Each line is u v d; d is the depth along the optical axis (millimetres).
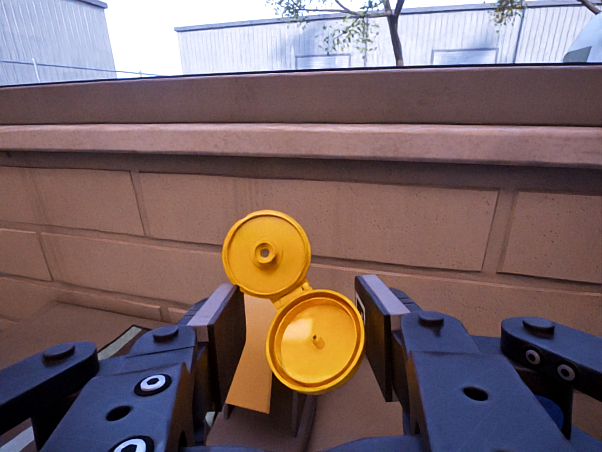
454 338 55
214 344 71
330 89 301
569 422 53
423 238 307
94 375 57
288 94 313
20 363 54
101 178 384
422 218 300
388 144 269
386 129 266
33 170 408
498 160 252
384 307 74
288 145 291
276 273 101
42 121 403
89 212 410
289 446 261
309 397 306
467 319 328
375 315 78
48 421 51
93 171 383
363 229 320
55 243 448
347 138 275
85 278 459
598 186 255
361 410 314
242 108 330
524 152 245
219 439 267
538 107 264
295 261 102
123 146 338
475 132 249
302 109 315
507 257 293
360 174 303
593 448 51
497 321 320
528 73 257
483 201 281
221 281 393
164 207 373
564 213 267
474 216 287
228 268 101
